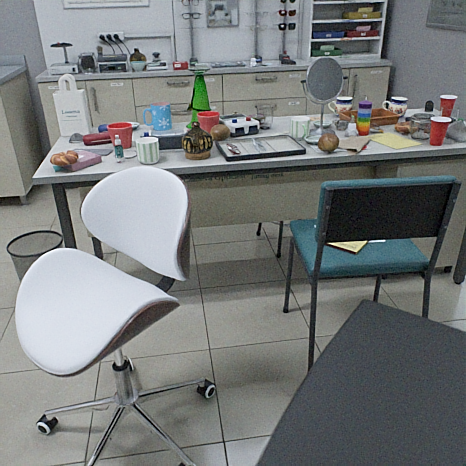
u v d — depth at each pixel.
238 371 1.822
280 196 2.274
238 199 2.248
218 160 1.826
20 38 3.370
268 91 3.415
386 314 1.097
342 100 2.339
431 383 0.899
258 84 3.381
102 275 1.419
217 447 1.520
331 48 3.521
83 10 3.319
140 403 1.523
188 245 1.212
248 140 2.016
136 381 1.788
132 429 1.590
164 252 1.354
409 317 1.083
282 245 2.718
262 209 2.293
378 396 0.874
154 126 2.249
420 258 1.619
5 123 2.990
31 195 3.495
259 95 3.419
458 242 2.304
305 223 1.883
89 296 1.348
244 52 3.614
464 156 1.984
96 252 2.559
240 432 1.570
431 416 0.829
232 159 1.803
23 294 1.286
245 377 1.793
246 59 3.640
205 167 1.778
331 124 2.277
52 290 1.317
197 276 2.442
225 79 3.330
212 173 1.852
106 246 2.757
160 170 1.306
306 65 3.353
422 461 0.751
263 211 2.299
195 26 3.476
